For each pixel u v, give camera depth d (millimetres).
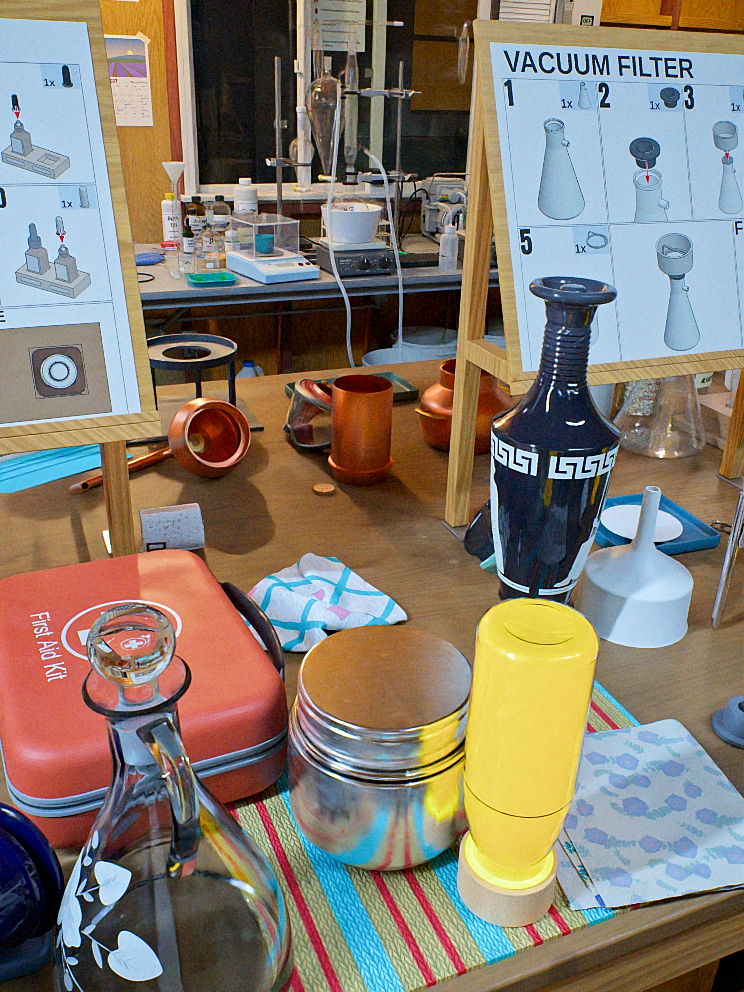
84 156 677
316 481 1117
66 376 678
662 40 870
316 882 566
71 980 448
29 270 666
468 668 580
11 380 664
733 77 904
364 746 529
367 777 533
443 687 561
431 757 540
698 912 564
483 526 955
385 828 546
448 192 3331
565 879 571
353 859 561
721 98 899
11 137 657
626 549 833
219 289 2656
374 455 1094
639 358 875
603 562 836
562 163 833
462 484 990
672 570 822
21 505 1031
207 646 651
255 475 1127
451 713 539
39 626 666
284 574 897
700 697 753
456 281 3015
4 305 660
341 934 532
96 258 683
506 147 811
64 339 677
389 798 536
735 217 912
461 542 985
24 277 665
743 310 921
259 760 605
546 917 548
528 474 692
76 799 551
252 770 607
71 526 989
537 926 542
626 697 750
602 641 822
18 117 659
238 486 1096
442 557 954
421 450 1218
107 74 681
